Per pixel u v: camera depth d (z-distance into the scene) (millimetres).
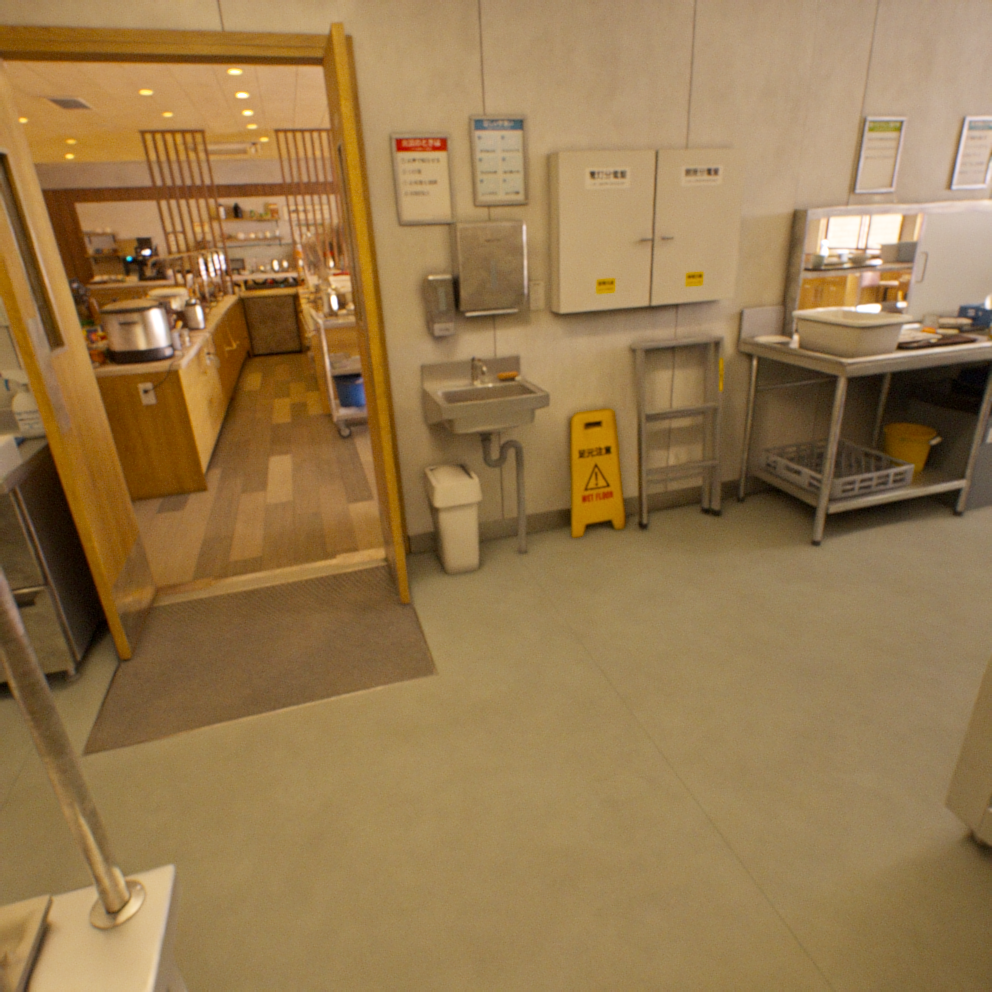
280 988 1334
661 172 2684
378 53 2337
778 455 3378
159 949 631
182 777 1871
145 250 9745
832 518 3252
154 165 9845
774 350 2983
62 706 2185
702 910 1444
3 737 2059
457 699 2128
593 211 2659
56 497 2292
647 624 2474
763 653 2279
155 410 3755
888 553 2898
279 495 3882
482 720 2032
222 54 2197
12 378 2277
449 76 2430
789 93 2841
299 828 1692
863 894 1461
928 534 3048
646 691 2123
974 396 3352
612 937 1399
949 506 3320
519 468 2887
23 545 2031
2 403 2384
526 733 1972
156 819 1739
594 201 2645
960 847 1557
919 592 2594
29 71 4551
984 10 2972
